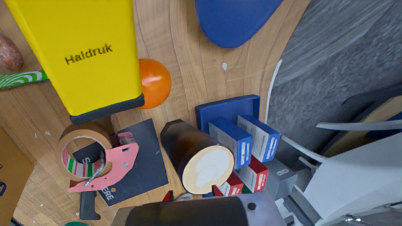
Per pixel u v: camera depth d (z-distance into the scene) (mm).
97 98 110
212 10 147
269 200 88
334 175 863
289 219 2719
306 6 169
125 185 387
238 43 166
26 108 218
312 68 827
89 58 77
